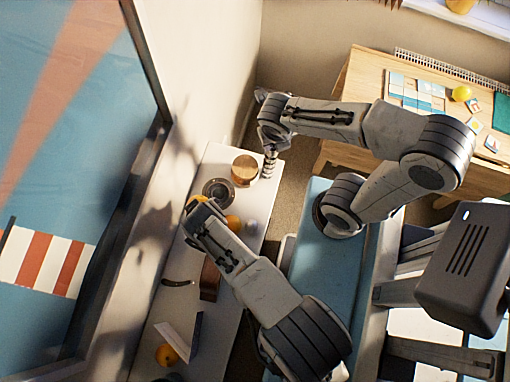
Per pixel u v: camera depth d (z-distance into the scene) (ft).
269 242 6.017
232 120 5.117
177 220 3.480
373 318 2.410
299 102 1.975
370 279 2.591
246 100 5.974
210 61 3.031
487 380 1.285
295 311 1.326
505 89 4.487
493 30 3.809
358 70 4.311
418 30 4.361
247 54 4.774
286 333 1.263
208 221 1.925
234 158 3.803
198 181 3.708
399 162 1.634
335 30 4.847
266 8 4.835
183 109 2.677
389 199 2.012
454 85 4.304
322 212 2.637
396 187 1.861
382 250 2.573
